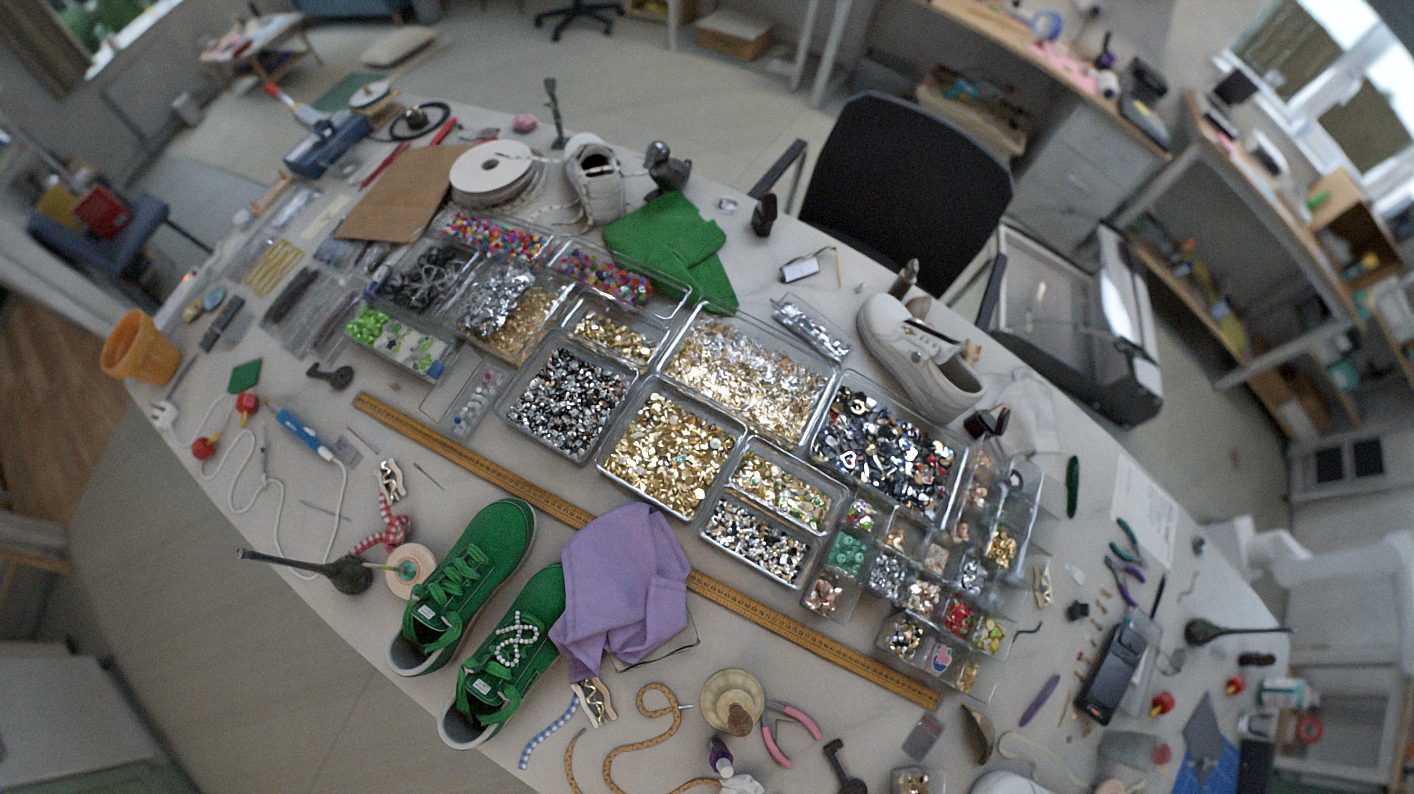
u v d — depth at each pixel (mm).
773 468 609
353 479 621
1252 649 556
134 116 1621
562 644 533
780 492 605
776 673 571
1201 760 513
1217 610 576
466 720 520
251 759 1213
